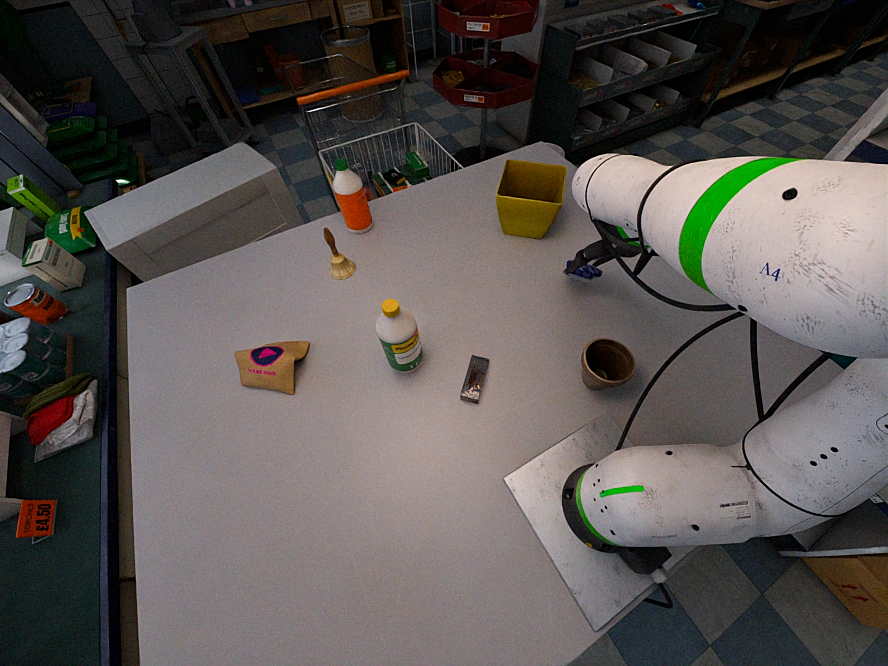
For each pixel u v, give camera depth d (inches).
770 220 9.08
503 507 26.77
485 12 79.81
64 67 110.33
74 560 35.33
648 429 29.85
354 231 43.95
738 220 10.01
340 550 25.41
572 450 28.45
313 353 34.79
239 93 128.63
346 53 112.98
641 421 30.25
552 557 24.40
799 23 145.88
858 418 13.48
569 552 24.54
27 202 62.15
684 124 125.66
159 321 37.43
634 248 17.28
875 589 44.70
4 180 64.36
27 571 34.82
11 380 42.61
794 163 9.86
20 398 44.56
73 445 41.88
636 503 17.62
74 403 43.12
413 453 29.18
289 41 134.34
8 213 59.40
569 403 31.32
